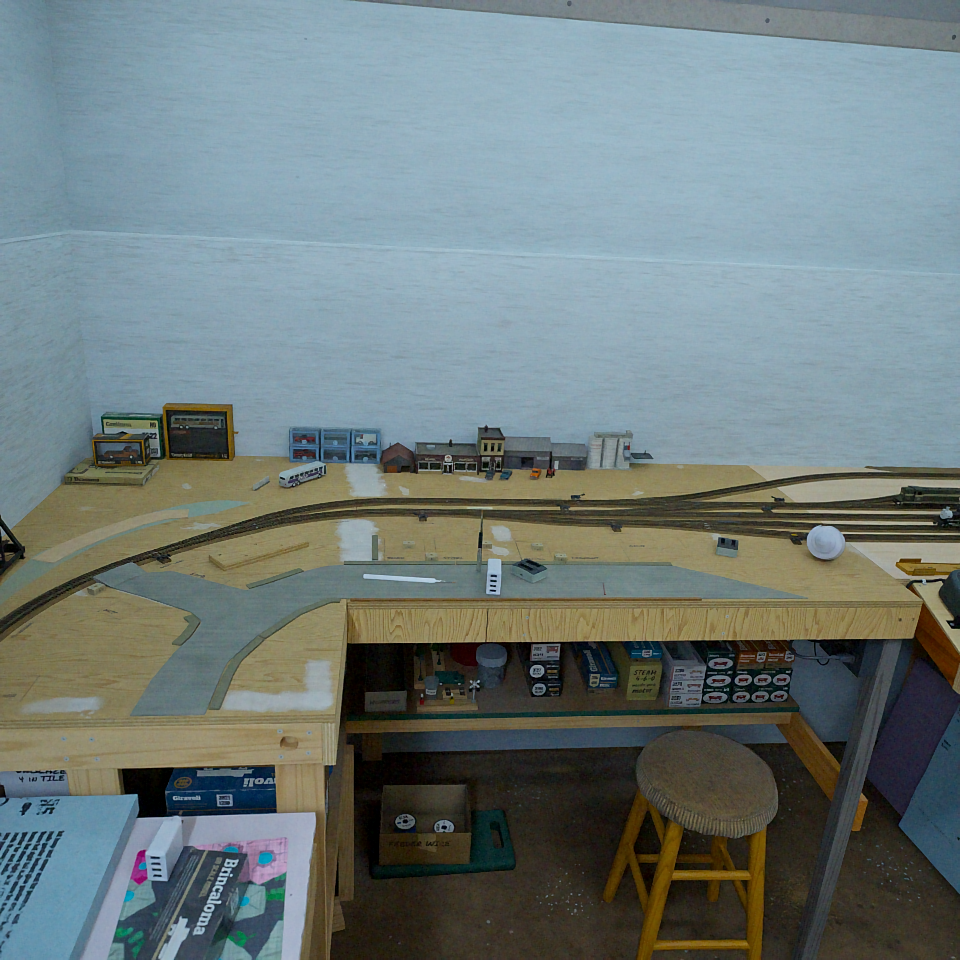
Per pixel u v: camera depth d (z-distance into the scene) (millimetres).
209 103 1925
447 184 2045
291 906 1036
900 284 2242
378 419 2219
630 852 2015
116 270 2013
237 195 2002
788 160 2114
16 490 1705
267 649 1303
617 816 2441
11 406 1677
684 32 1981
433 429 2245
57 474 1918
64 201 1944
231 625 1363
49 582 1475
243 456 2210
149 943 919
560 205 2093
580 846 2319
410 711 1982
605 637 1552
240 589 1484
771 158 2107
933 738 2436
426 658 2211
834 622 1596
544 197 2081
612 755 2709
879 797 2585
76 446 2033
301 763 1178
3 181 1635
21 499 1729
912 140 2130
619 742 2724
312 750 1172
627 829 2024
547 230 2111
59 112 1899
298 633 1355
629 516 1931
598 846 2323
